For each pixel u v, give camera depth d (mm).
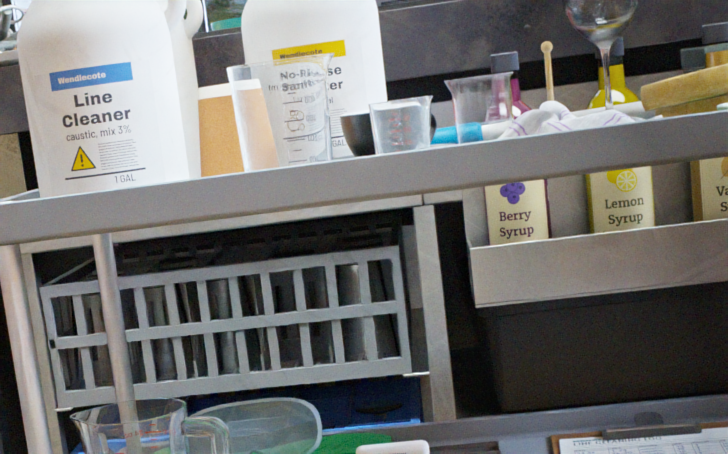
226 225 1826
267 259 2054
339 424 2091
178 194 1258
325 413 2091
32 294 1908
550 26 2050
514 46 2064
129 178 1307
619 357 1856
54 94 1300
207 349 1894
